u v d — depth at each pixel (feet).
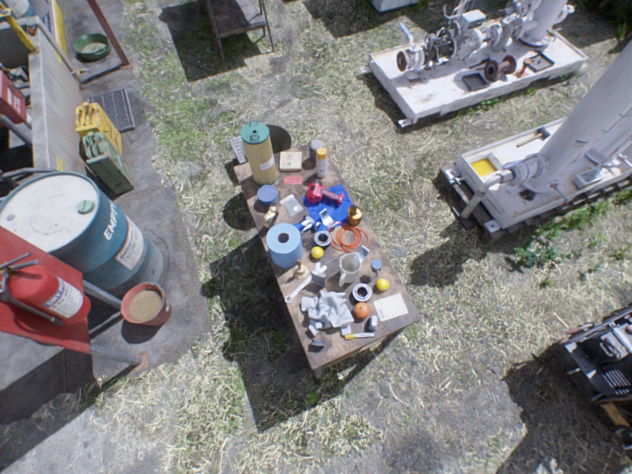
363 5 14.656
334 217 6.365
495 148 9.808
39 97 8.865
